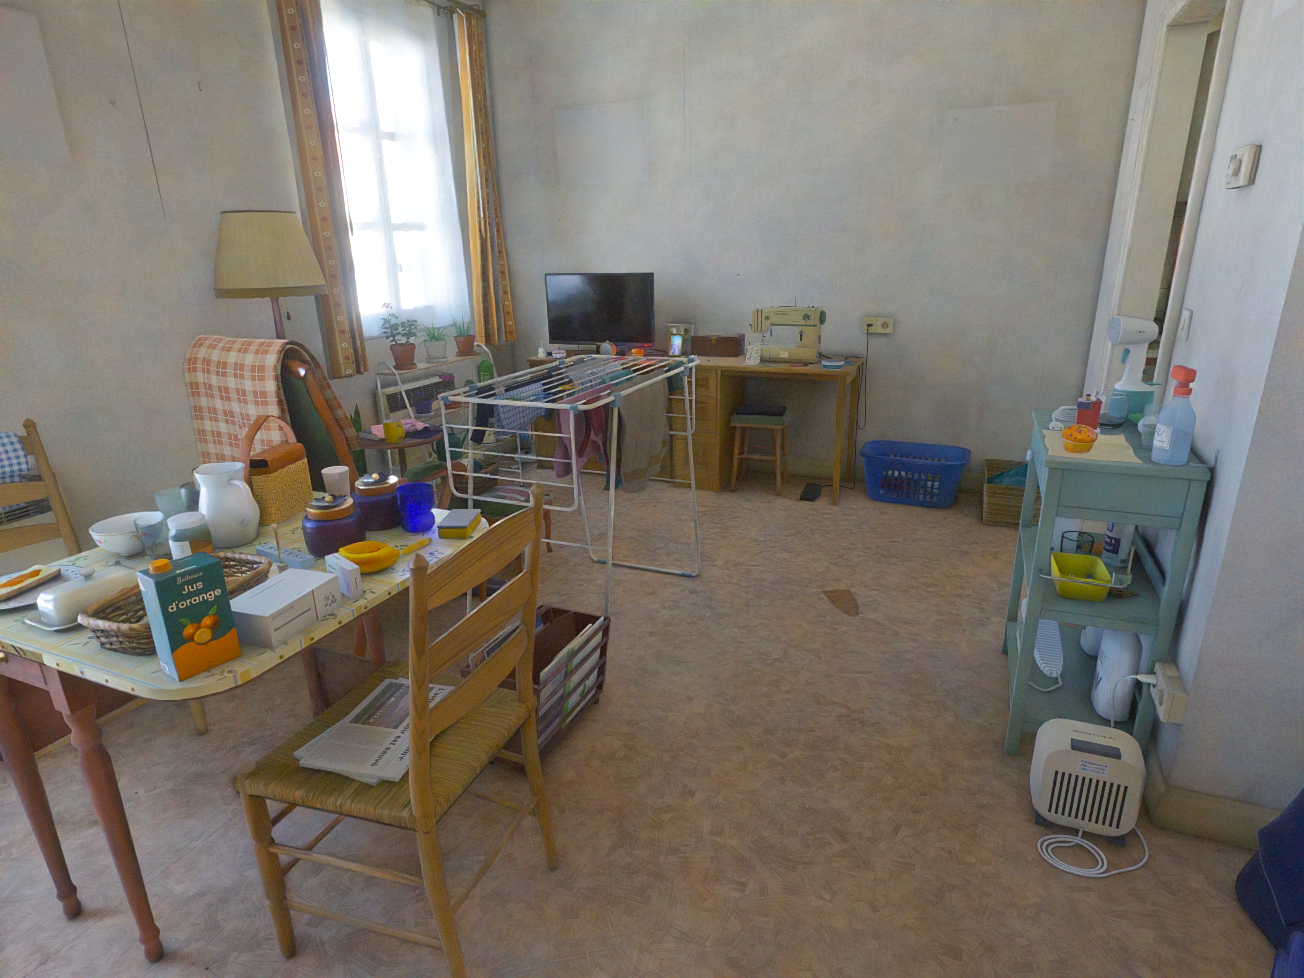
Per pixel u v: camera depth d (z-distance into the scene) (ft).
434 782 4.382
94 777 4.398
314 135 10.471
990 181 12.180
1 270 7.954
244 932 5.109
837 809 6.098
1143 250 9.693
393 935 4.534
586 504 13.529
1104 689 6.435
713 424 13.618
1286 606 5.090
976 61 11.770
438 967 4.827
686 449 14.015
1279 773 5.422
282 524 5.739
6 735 4.726
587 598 9.884
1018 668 6.421
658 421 8.602
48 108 8.188
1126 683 6.299
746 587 10.098
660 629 9.038
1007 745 6.669
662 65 13.695
